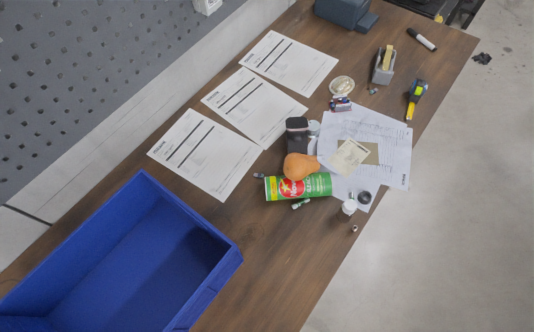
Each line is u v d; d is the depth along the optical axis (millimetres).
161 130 972
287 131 902
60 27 574
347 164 893
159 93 908
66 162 771
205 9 777
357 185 863
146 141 954
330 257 774
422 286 1570
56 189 790
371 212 826
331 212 829
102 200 865
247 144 936
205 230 759
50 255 626
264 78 1062
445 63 1070
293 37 1154
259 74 1071
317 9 1175
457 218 1730
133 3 668
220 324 711
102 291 746
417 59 1083
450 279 1581
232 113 992
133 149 946
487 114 2056
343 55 1103
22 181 679
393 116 971
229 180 881
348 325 1497
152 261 776
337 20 1156
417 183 1837
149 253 786
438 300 1537
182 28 820
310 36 1154
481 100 2112
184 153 928
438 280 1581
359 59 1091
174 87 948
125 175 900
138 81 794
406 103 994
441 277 1587
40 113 651
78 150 781
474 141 1961
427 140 1975
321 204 841
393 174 876
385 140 928
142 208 800
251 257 780
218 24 928
